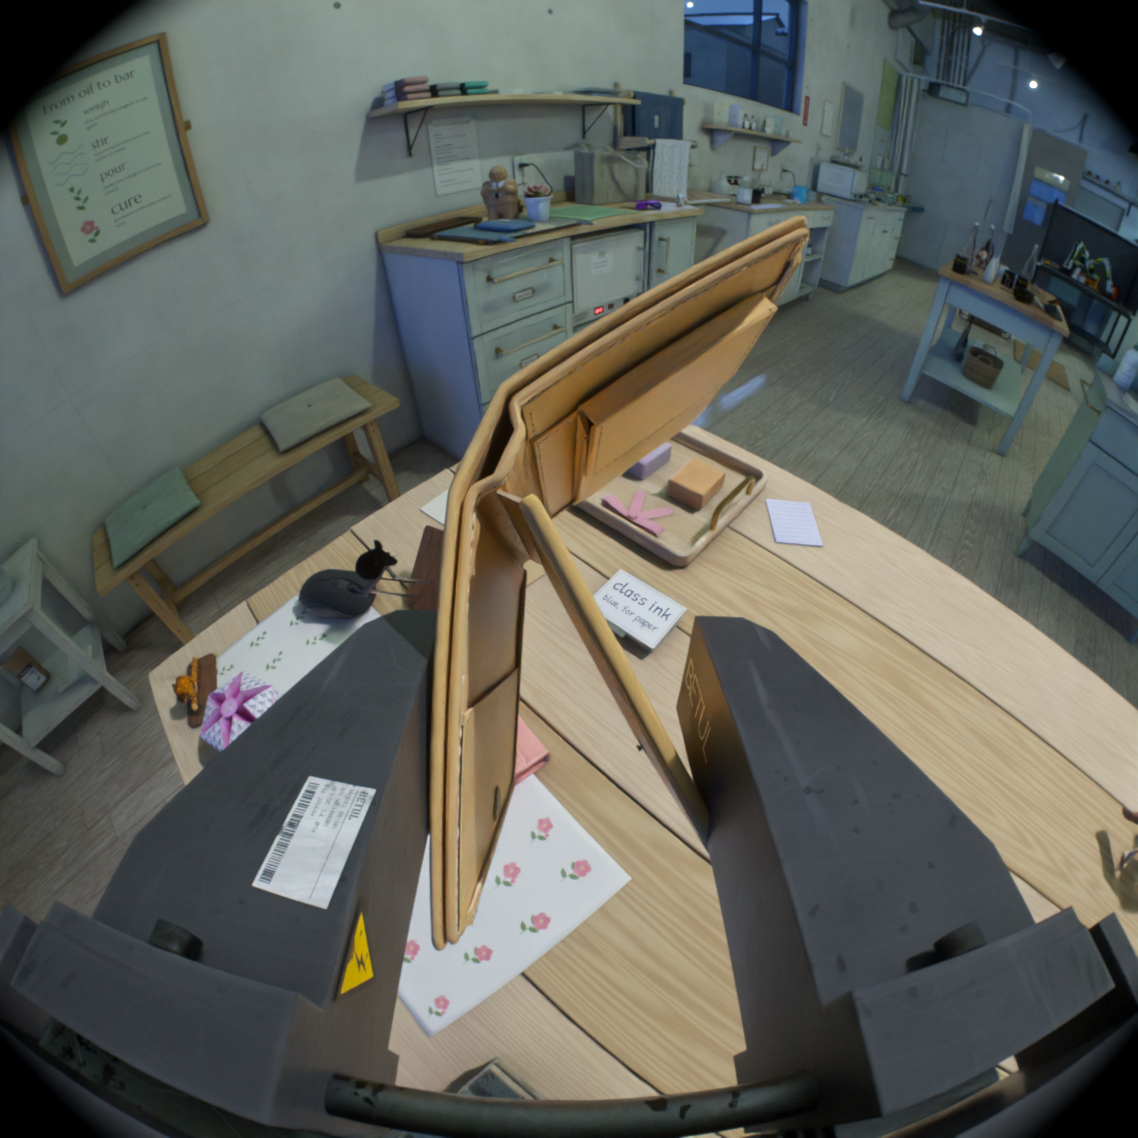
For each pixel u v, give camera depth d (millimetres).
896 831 52
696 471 630
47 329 783
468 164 1437
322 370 1569
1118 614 1309
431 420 1936
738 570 564
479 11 1001
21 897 765
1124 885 257
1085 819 319
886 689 453
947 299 1781
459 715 82
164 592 1372
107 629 1305
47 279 708
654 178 1852
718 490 641
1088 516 1187
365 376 1714
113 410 1071
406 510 652
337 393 1447
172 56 561
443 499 660
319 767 60
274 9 638
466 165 1435
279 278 1257
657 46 1498
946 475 1862
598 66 1434
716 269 90
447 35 1018
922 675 459
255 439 1403
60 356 855
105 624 1305
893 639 491
